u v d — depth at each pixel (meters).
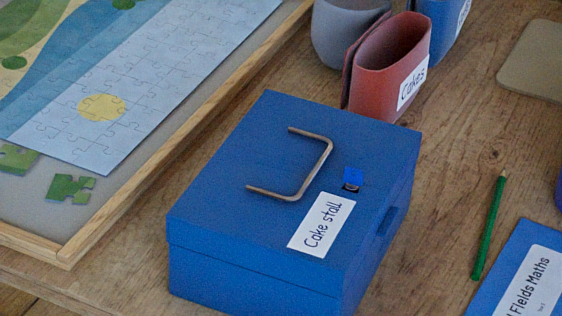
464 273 0.980
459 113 1.173
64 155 1.066
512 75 1.229
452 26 1.224
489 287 0.962
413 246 1.005
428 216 1.039
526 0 1.373
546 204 1.062
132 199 1.026
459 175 1.090
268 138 0.974
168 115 1.129
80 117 1.115
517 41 1.287
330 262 0.853
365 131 0.990
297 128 0.977
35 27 1.244
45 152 1.068
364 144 0.974
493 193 1.071
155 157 1.060
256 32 1.265
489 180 1.086
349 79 1.126
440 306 0.946
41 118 1.110
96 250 0.977
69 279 0.947
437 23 1.201
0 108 1.120
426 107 1.179
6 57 1.193
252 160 0.948
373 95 1.087
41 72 1.174
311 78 1.210
